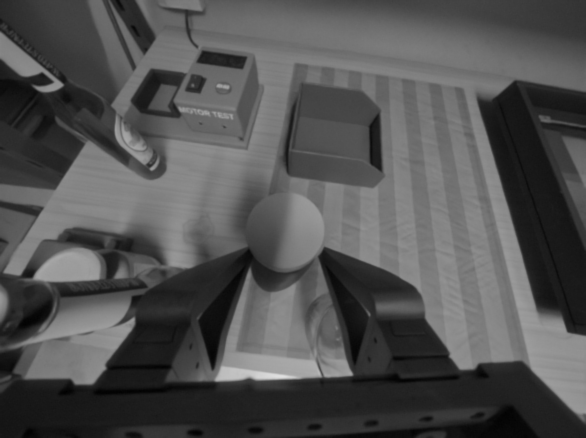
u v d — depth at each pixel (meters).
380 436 0.058
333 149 0.359
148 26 0.485
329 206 0.323
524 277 0.298
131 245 0.282
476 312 0.275
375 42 0.467
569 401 0.243
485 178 0.361
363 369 0.077
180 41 0.457
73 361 0.341
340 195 0.331
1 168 0.562
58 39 0.559
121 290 0.101
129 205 0.305
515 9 0.379
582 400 0.244
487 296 0.284
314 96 0.338
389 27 0.436
